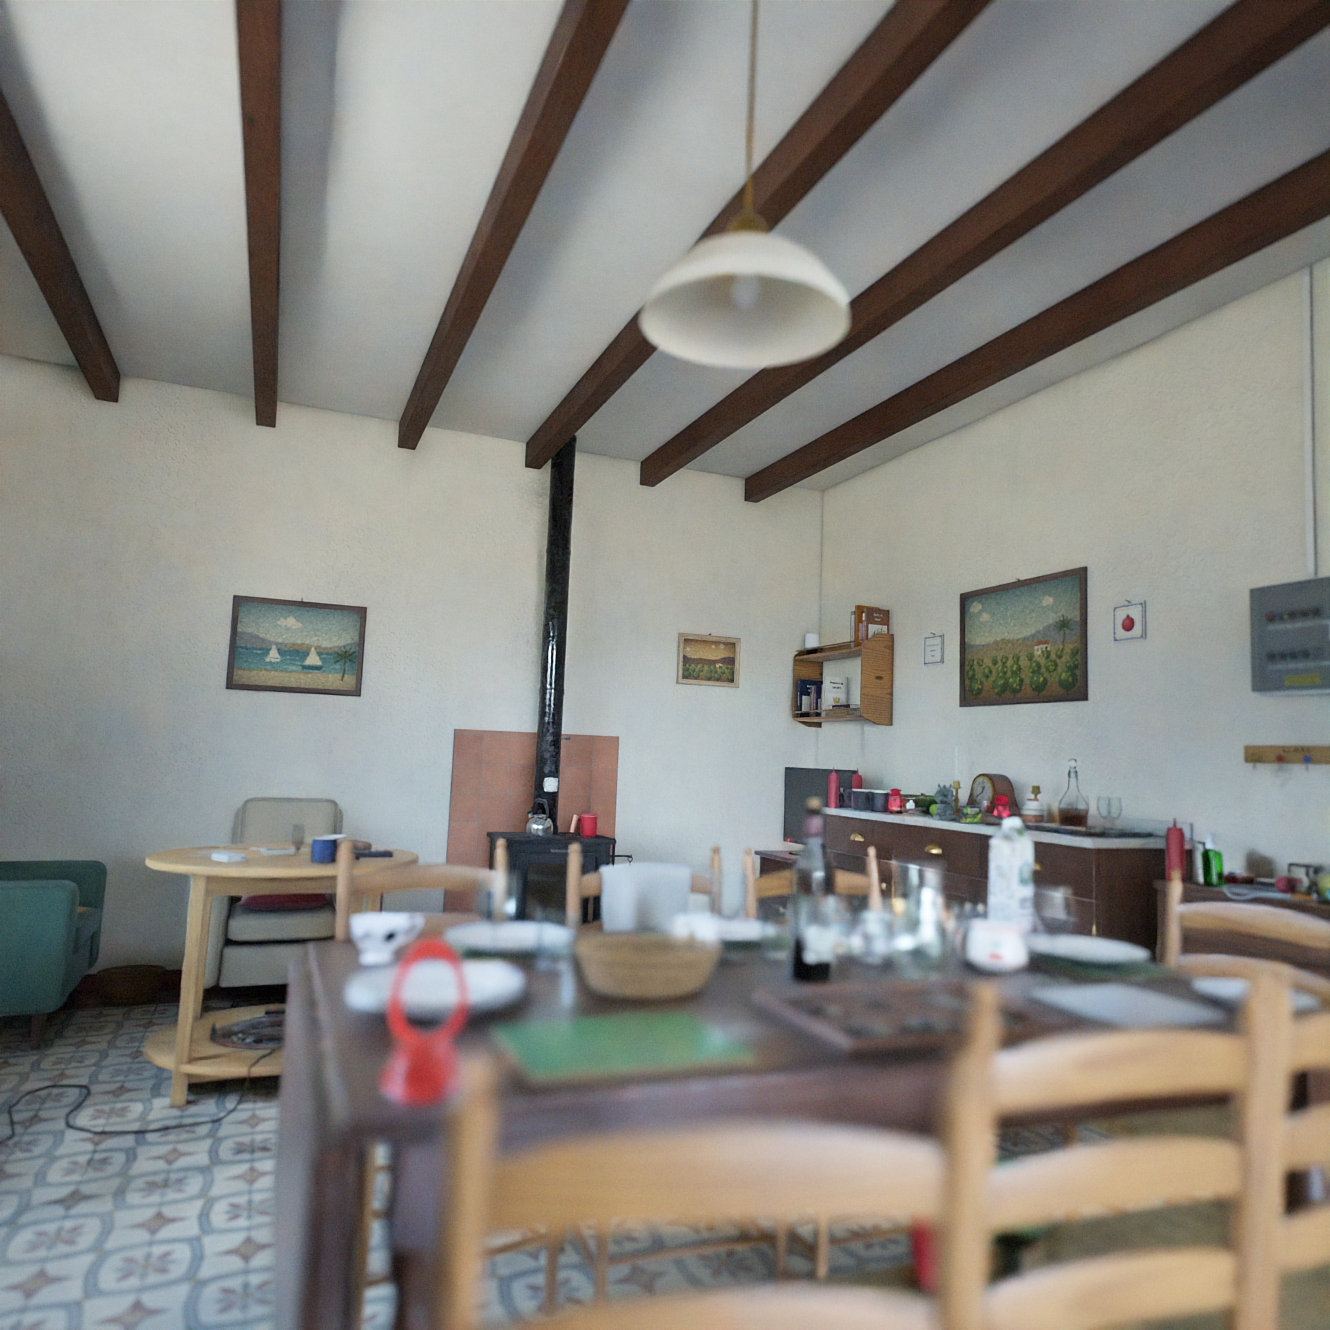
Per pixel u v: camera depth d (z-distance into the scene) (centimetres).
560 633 505.2
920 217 303.3
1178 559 362.8
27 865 412.8
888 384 434.3
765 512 589.0
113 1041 368.1
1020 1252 142.2
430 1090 104.8
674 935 167.0
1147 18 223.2
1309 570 315.7
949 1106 74.4
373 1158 182.4
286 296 373.4
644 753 547.1
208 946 395.0
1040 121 258.0
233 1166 263.0
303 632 482.3
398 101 259.6
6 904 351.2
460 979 119.4
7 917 350.8
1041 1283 100.4
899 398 441.3
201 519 469.4
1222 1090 150.3
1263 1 211.5
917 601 507.6
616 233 318.6
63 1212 236.2
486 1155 68.6
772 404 425.5
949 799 410.5
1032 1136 306.2
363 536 497.5
